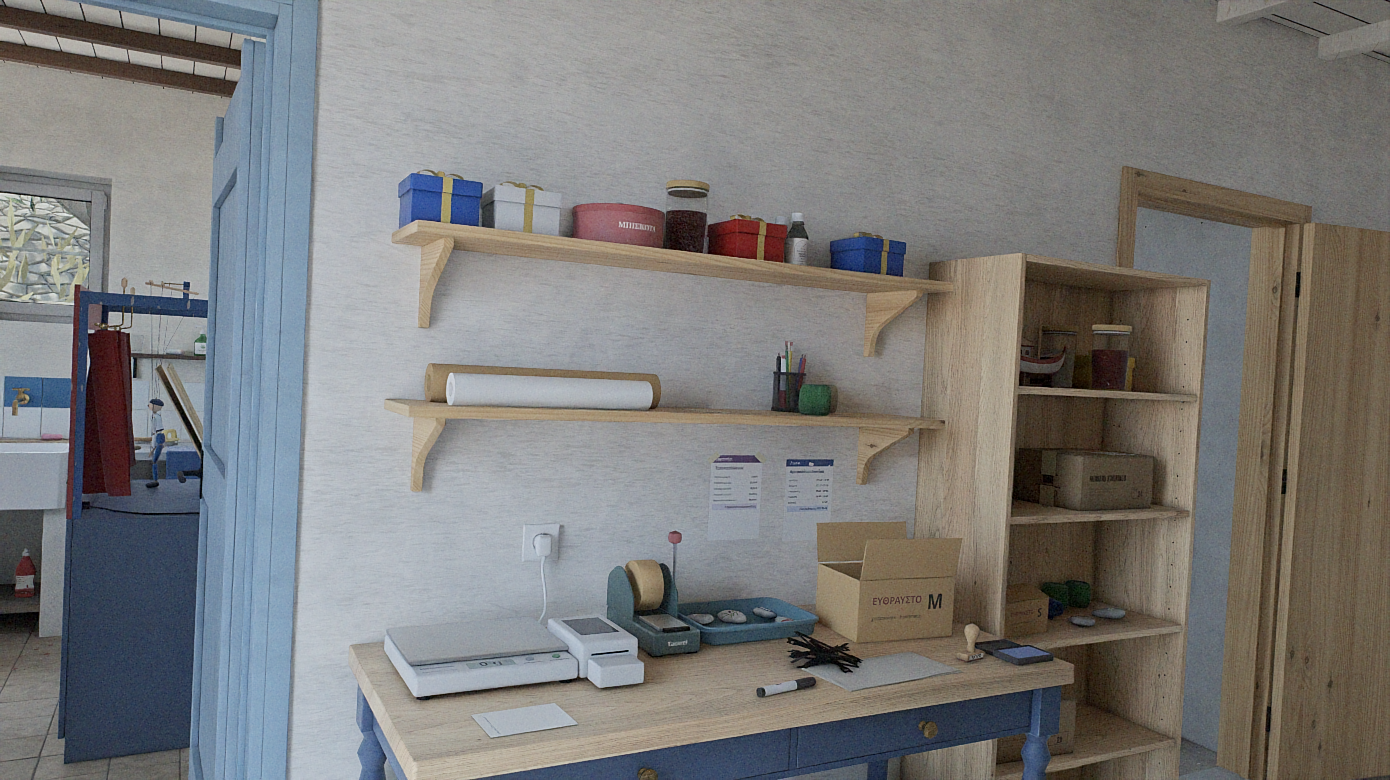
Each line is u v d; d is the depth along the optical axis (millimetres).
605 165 2173
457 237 1804
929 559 2200
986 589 2412
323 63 1882
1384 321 3504
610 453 2213
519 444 2108
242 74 1976
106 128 4870
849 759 1837
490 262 2058
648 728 1583
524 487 2118
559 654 1802
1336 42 3393
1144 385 2855
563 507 2164
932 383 2610
